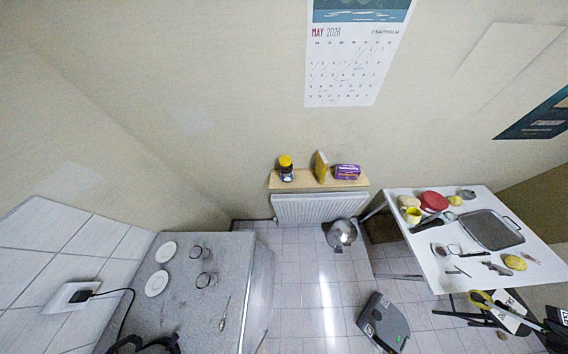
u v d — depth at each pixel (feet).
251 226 5.359
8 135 1.026
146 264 2.023
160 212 2.426
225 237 2.279
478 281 2.155
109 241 1.670
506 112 1.771
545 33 1.108
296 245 4.868
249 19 1.081
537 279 2.107
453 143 2.257
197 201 3.429
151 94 1.532
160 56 1.251
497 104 1.679
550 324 1.092
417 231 2.638
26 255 1.079
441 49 1.239
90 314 1.440
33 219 1.127
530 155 2.529
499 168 2.887
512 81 1.449
